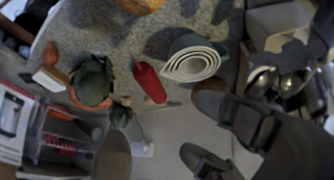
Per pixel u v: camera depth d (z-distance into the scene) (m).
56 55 0.257
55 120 0.886
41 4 0.484
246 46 0.187
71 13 0.185
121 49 0.276
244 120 0.053
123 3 0.147
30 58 0.299
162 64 0.316
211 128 0.453
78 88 0.244
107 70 0.272
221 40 0.219
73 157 0.844
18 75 0.384
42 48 0.263
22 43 0.450
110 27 0.221
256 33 0.131
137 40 0.250
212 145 0.419
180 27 0.210
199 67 0.223
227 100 0.074
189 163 0.096
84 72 0.248
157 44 0.256
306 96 0.145
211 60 0.187
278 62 0.062
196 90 0.327
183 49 0.173
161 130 0.579
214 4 0.152
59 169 0.587
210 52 0.172
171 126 0.561
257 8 0.121
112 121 0.528
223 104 0.076
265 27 0.105
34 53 0.277
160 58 0.296
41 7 0.481
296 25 0.057
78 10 0.181
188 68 0.234
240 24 0.170
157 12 0.187
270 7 0.100
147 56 0.293
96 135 0.703
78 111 0.805
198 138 0.466
